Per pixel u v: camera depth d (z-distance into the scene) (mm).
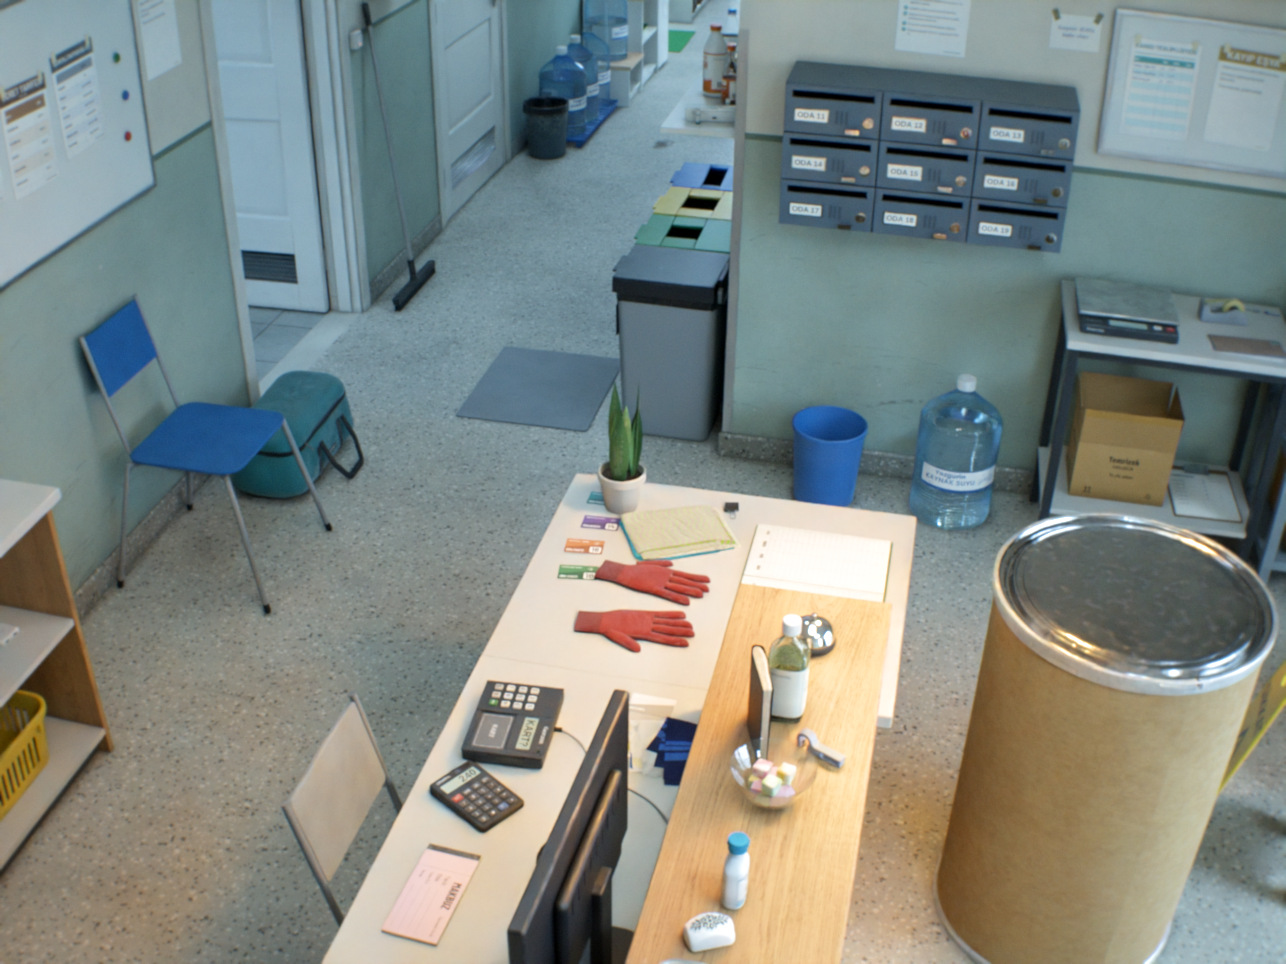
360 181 5727
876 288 4451
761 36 4115
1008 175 3884
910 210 4013
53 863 3242
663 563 3010
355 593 4208
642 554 3042
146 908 3133
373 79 5700
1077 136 4033
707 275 4720
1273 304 4138
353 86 5517
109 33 3795
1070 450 4364
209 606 4146
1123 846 2672
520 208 7005
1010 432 4598
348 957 2114
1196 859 3245
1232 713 2551
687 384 4871
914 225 4031
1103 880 2727
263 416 4221
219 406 4278
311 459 4641
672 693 2664
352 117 5526
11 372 3613
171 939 3056
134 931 3071
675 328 4763
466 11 6668
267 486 4585
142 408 4306
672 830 2016
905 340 4520
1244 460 4433
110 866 3242
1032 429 4572
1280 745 3586
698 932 1816
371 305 5999
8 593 3363
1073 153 3803
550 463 4861
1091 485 4236
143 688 3816
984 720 2803
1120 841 2664
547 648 2782
